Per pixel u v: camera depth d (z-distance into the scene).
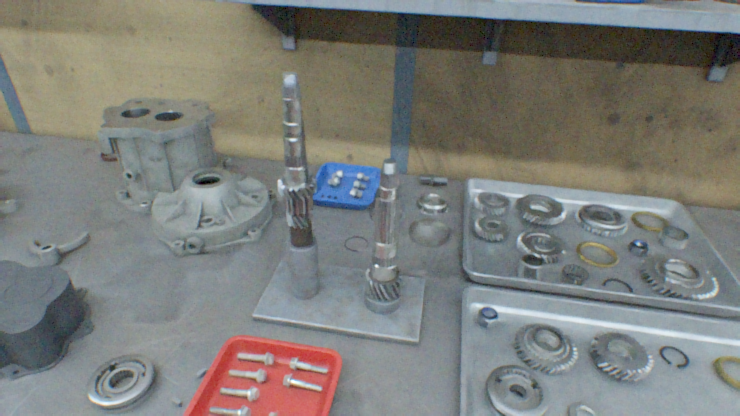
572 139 0.942
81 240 0.796
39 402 0.549
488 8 0.659
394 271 0.639
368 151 1.039
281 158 1.090
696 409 0.561
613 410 0.557
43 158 1.067
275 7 0.838
